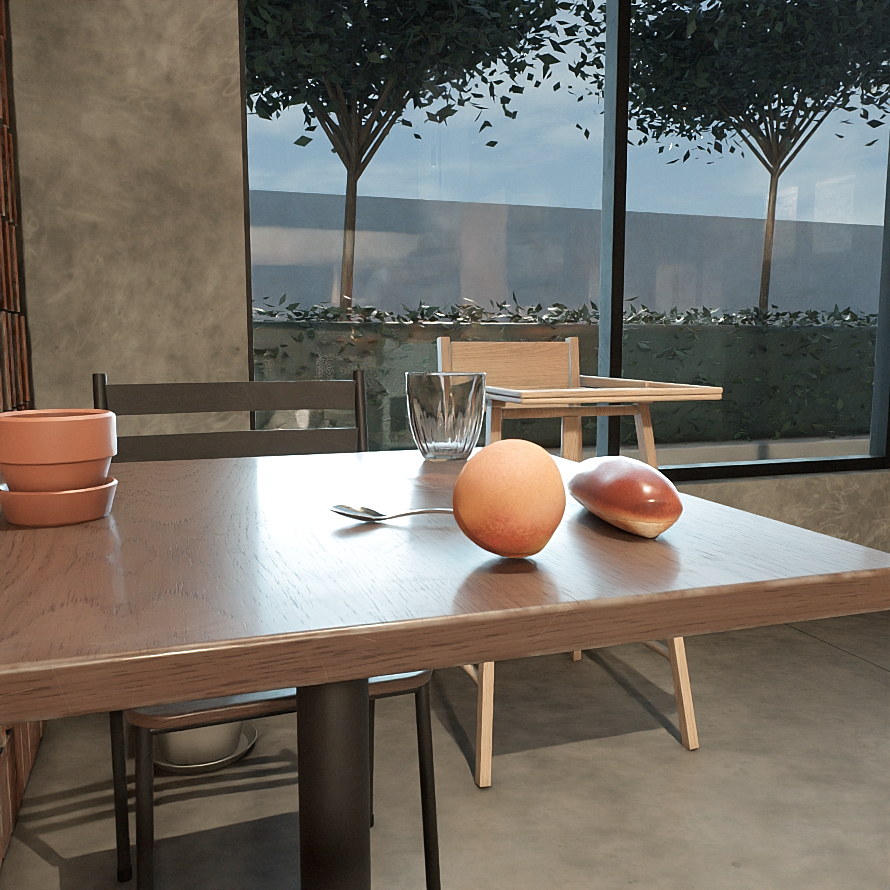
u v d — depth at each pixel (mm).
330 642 378
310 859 689
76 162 1854
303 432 1399
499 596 428
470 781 1666
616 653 2351
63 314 1882
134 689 353
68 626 382
